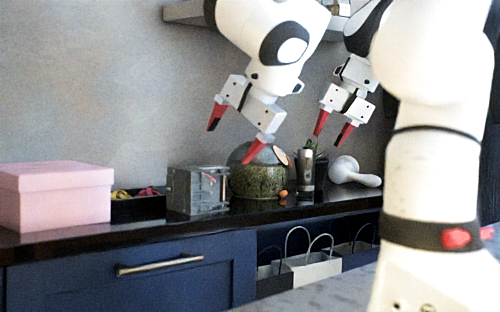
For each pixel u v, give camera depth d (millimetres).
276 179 1353
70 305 989
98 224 1055
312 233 1770
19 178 959
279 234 1683
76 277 984
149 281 1082
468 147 726
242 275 1214
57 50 1255
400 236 732
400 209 736
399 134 776
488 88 767
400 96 681
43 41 1235
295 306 816
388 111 1785
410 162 724
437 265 700
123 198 1203
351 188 1563
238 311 791
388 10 1228
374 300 751
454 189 714
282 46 965
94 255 1001
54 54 1251
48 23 1238
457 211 718
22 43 1208
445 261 701
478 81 736
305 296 858
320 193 1466
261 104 1099
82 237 971
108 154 1349
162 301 1103
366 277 958
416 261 716
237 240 1197
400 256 732
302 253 1750
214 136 1535
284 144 1696
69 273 975
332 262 1560
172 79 1440
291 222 1323
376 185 1587
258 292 1372
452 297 674
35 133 1240
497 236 1282
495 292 676
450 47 636
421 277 704
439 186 712
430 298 695
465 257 705
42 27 1231
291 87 1108
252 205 1279
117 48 1341
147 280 1079
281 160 1368
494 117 1533
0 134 1196
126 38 1353
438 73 641
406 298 720
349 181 1671
